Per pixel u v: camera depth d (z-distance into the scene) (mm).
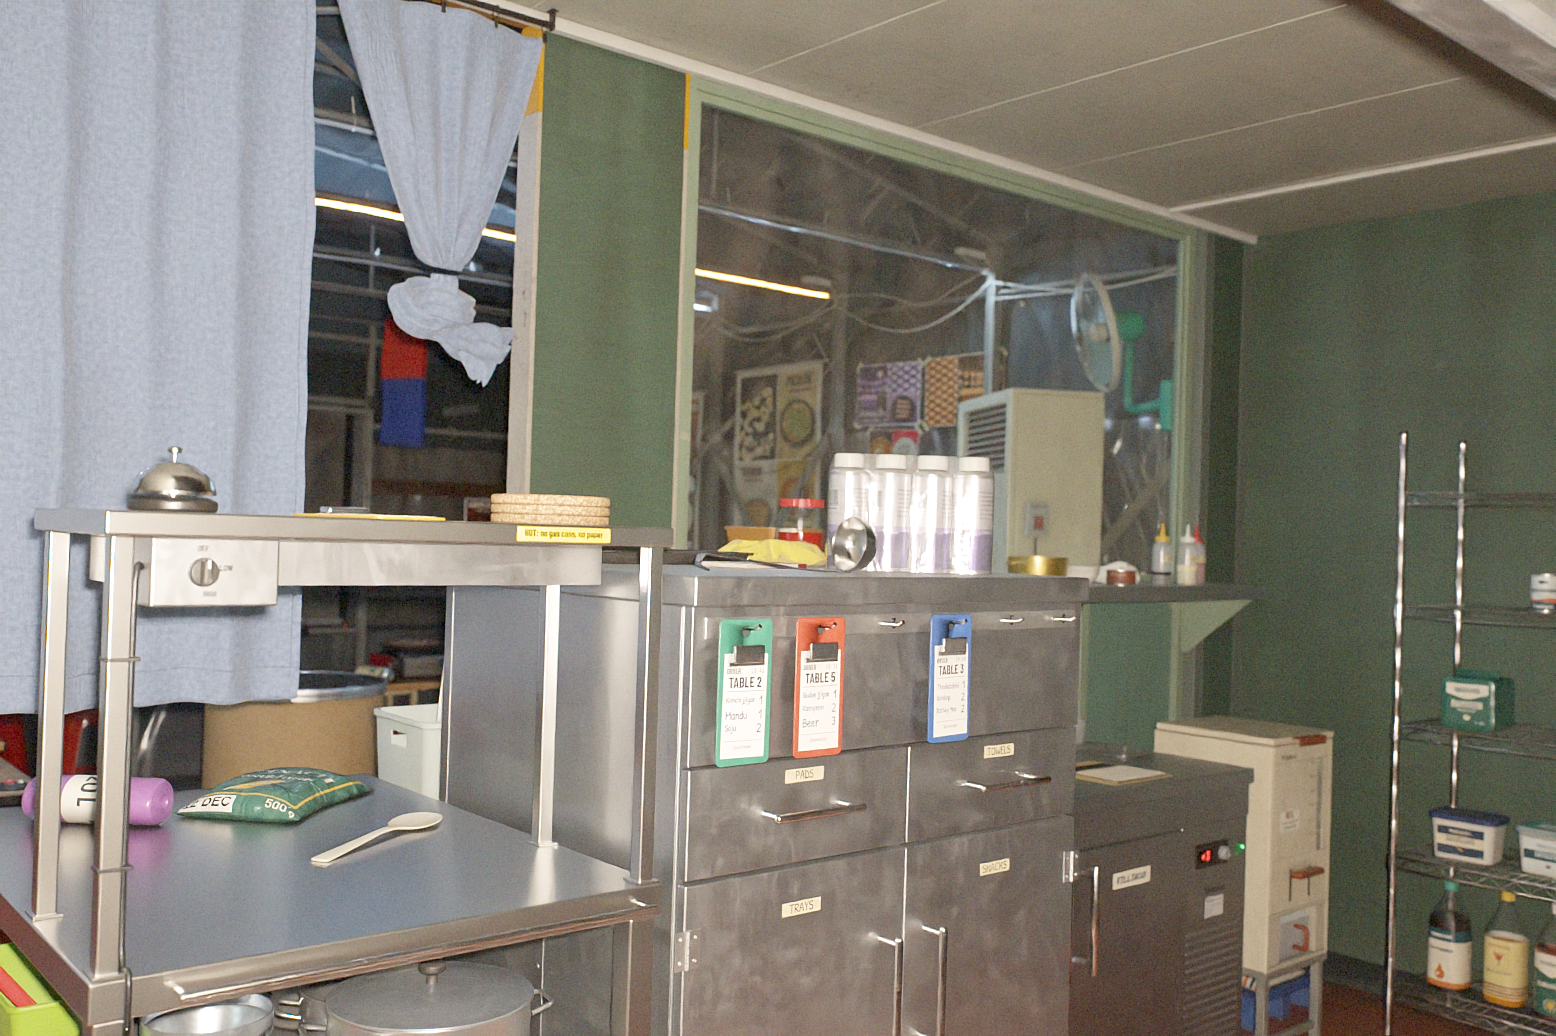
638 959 1681
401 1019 1597
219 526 1340
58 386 2267
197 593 1331
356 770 4352
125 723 1295
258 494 2520
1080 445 4899
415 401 6052
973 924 2095
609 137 3086
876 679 1951
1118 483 7031
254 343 2513
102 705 1289
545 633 1874
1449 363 4305
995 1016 2131
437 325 2696
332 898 1581
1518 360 4148
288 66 2566
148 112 2379
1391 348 4447
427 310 2674
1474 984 4189
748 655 1759
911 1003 2007
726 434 7321
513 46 2863
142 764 7286
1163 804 3283
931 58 3130
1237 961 3517
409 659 6029
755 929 1809
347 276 7964
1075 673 2253
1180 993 3347
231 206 2464
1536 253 4118
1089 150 3824
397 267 6081
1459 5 1029
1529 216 4137
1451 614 4205
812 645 1832
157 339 2395
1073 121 3565
